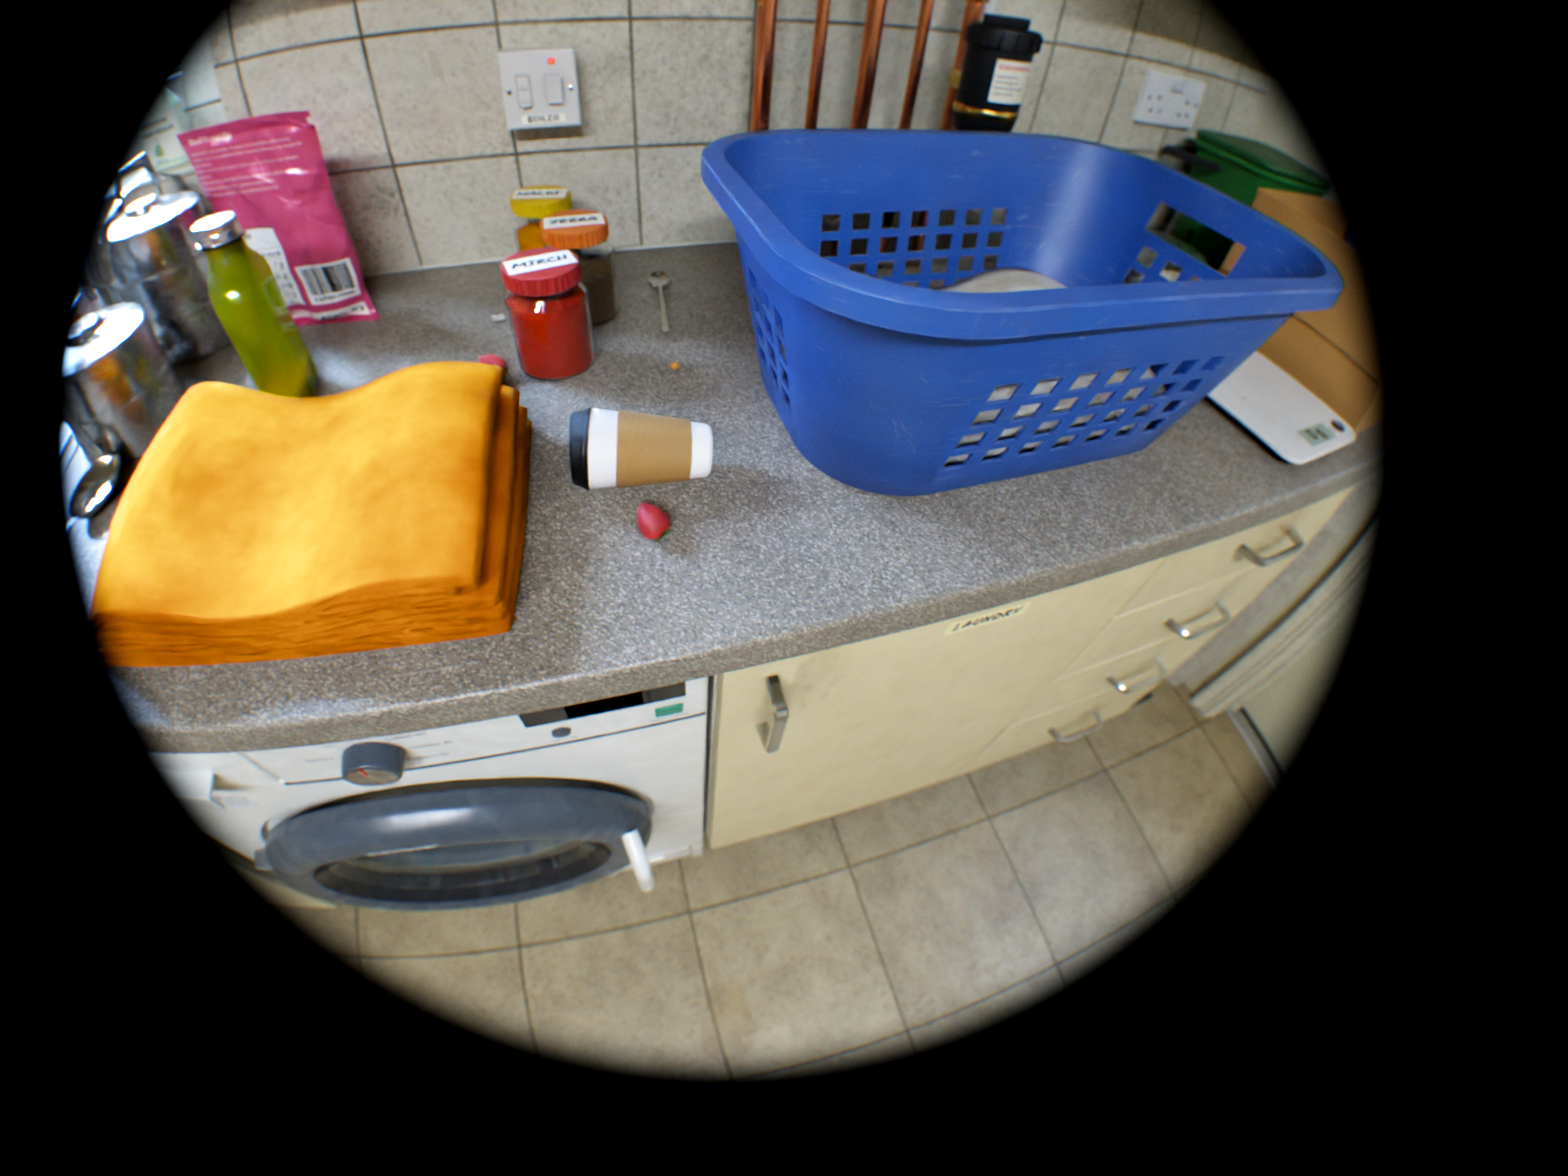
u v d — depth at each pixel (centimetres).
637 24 62.4
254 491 36.5
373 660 33.9
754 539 42.4
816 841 101.2
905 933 89.1
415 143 64.7
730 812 73.0
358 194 66.6
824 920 91.0
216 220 41.5
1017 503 45.9
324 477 37.2
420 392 40.9
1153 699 121.5
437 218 71.3
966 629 49.0
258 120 49.1
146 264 49.6
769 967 85.3
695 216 79.9
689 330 64.5
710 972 84.5
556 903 91.5
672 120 70.6
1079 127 83.8
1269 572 69.9
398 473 35.4
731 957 86.4
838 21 66.9
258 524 35.1
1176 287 30.7
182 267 52.6
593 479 42.3
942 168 57.1
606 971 83.8
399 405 39.8
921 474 43.0
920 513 44.8
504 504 38.9
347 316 64.6
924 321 27.9
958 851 99.4
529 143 68.3
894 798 107.1
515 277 49.3
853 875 96.7
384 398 41.0
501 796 50.1
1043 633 55.8
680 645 35.8
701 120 71.5
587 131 69.1
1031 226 62.9
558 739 46.5
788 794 73.6
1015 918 89.8
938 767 86.9
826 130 53.5
